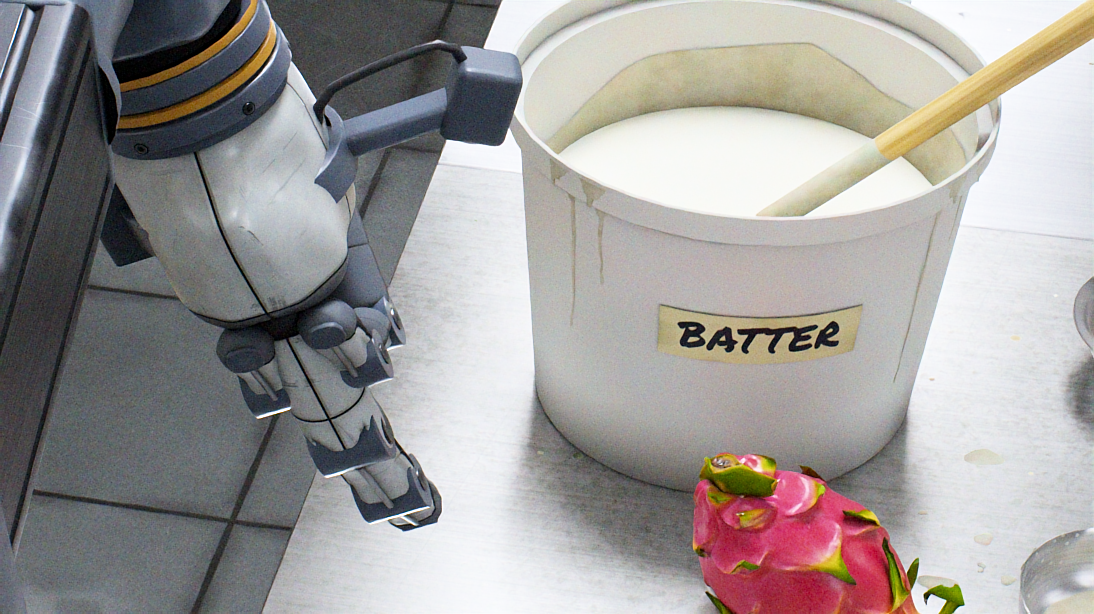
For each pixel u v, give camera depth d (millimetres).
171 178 730
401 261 1380
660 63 1307
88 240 620
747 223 1123
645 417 1218
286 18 3002
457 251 1390
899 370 1237
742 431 1212
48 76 582
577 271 1189
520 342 1330
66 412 2409
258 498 2330
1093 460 1279
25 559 2242
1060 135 1516
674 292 1162
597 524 1220
